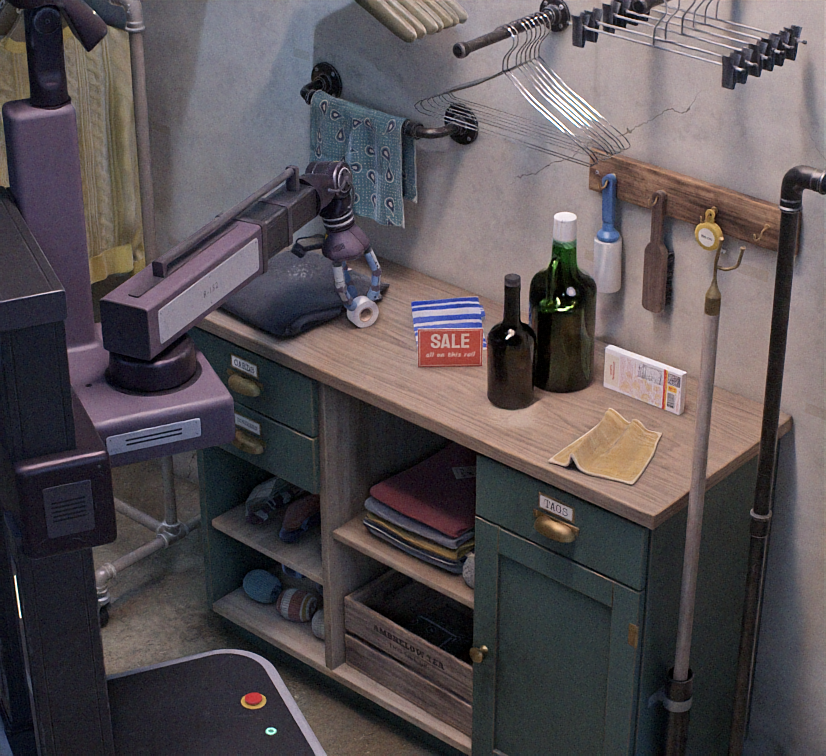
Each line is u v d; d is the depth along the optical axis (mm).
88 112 4165
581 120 3517
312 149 3893
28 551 2979
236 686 3689
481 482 3427
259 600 4190
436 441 4004
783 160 3239
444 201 3839
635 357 3454
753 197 3301
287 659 4151
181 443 3118
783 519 3528
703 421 3101
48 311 2830
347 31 3851
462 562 3686
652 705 3422
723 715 3669
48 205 3130
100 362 3223
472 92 3678
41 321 2833
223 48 4131
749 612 3229
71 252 3183
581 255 3639
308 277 3879
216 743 3541
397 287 3897
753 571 3189
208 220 4384
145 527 4639
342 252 3632
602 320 3663
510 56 3578
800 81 3156
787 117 3201
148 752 3520
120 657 4189
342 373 3588
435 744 3897
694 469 3151
